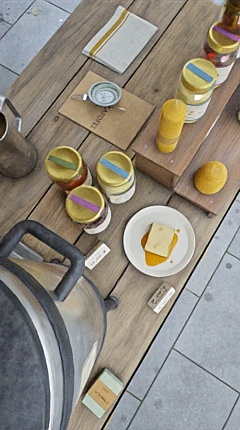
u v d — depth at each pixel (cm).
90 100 79.4
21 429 17.0
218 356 140.1
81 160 61.0
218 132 71.9
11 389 17.3
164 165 60.3
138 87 81.8
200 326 143.5
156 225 69.0
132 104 80.1
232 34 53.3
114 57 83.5
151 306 65.2
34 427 17.2
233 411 134.5
